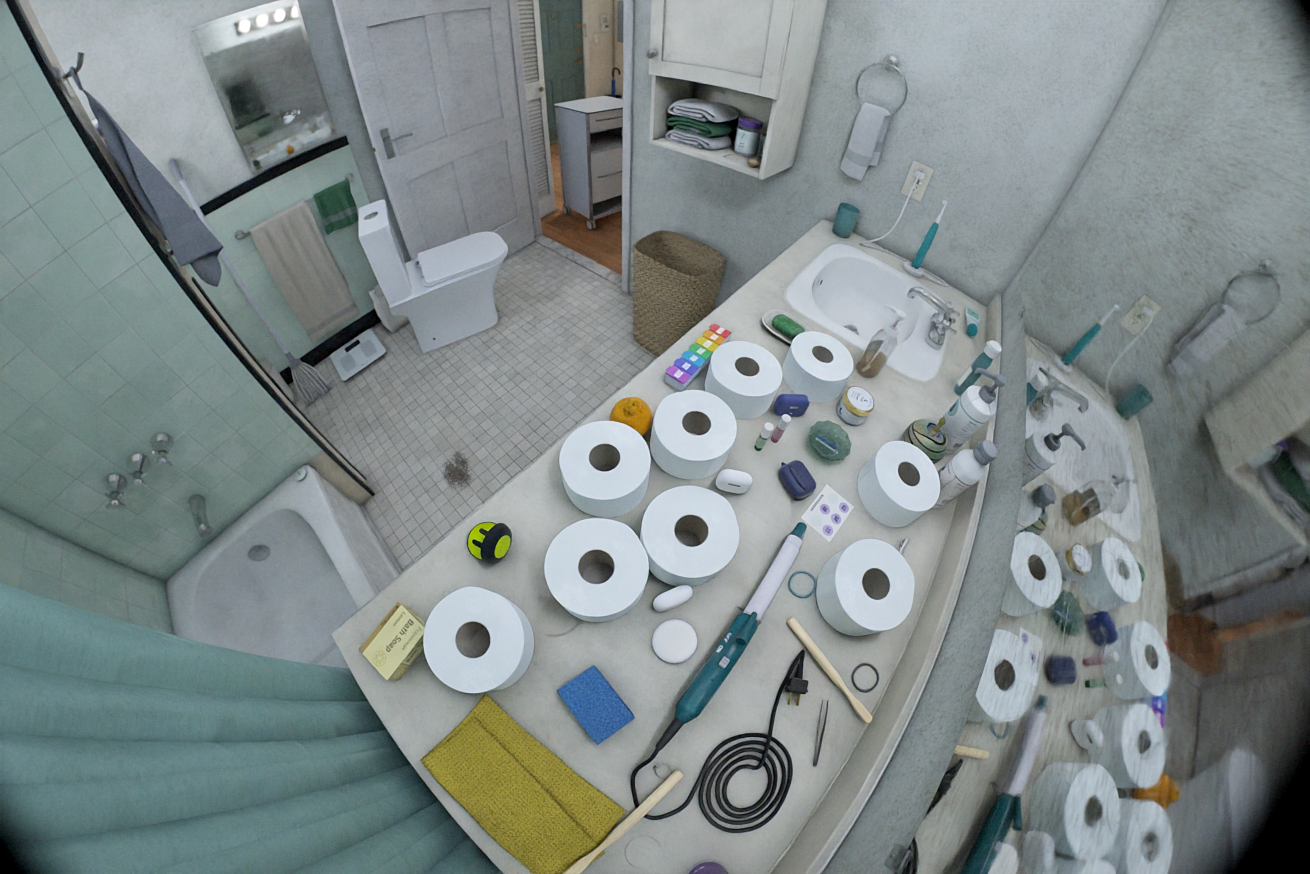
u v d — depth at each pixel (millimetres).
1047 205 688
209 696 197
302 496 1036
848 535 552
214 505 865
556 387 1844
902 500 519
